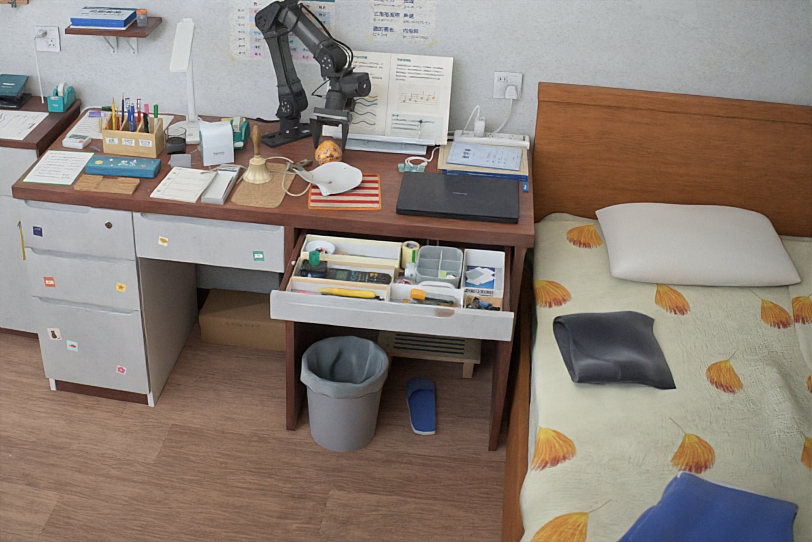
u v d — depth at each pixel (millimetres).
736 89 2862
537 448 2089
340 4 3012
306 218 2628
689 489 1807
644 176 2984
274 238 2679
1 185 3068
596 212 2950
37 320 2969
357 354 2954
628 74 2918
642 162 2966
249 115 3224
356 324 2378
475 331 2323
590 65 2932
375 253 2649
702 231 2670
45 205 2803
